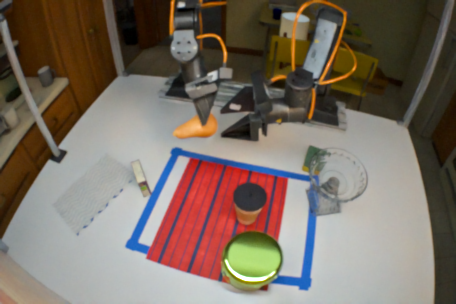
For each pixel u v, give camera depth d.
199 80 0.608
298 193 0.755
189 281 0.569
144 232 0.661
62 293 0.496
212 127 0.653
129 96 1.088
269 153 0.867
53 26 0.971
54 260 0.563
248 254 0.547
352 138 0.920
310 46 0.641
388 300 0.481
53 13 0.927
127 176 0.790
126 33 3.268
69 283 0.523
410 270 0.531
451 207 1.436
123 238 0.643
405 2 2.057
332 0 2.384
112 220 0.680
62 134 1.218
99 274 0.559
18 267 0.458
